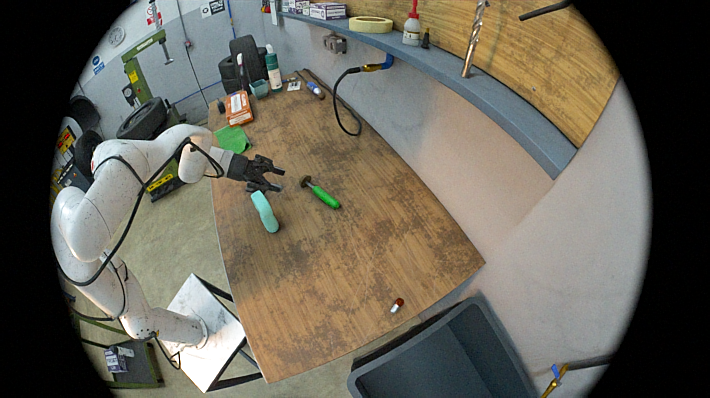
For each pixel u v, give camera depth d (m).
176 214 1.731
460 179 0.586
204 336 0.519
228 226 0.658
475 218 0.585
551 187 0.321
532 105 0.261
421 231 0.654
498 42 0.251
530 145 0.211
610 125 0.149
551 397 0.324
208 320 0.556
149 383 0.758
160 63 1.599
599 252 0.227
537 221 0.381
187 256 1.509
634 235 0.138
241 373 1.067
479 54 0.302
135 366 0.798
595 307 0.231
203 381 0.436
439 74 0.297
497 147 0.423
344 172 0.777
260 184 0.606
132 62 1.043
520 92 0.270
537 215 0.377
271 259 0.603
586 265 0.262
